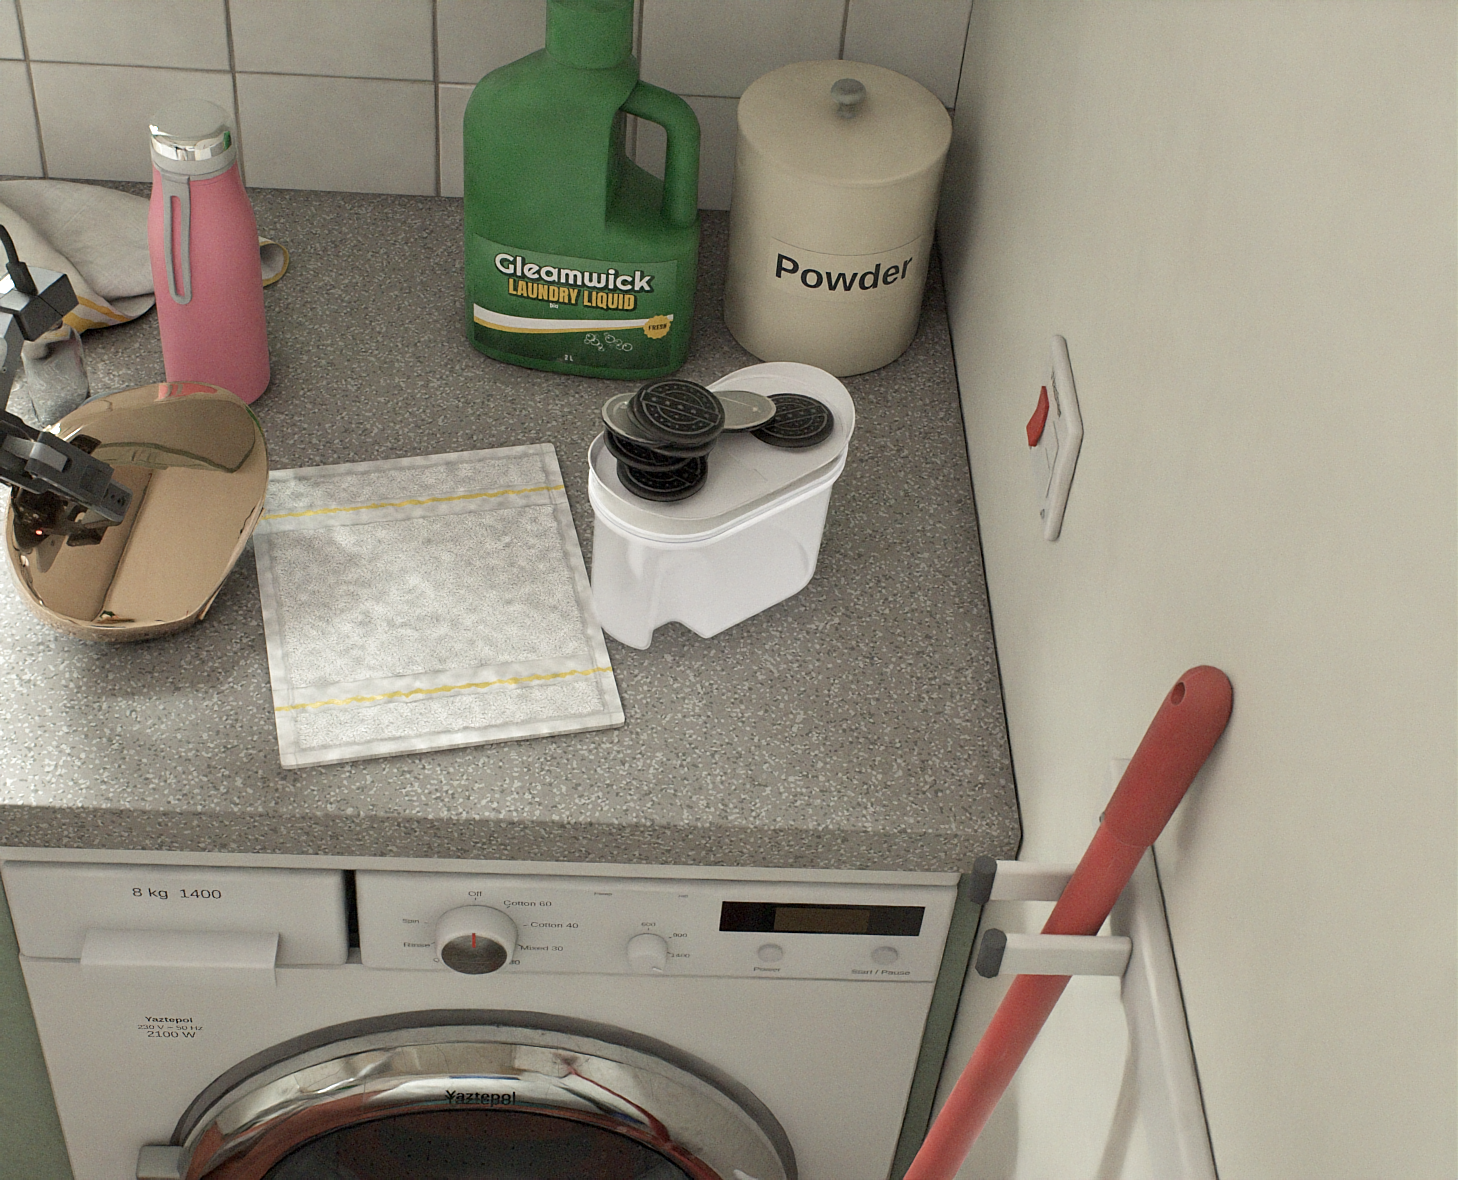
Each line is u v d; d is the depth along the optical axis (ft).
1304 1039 2.751
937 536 5.054
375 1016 5.022
